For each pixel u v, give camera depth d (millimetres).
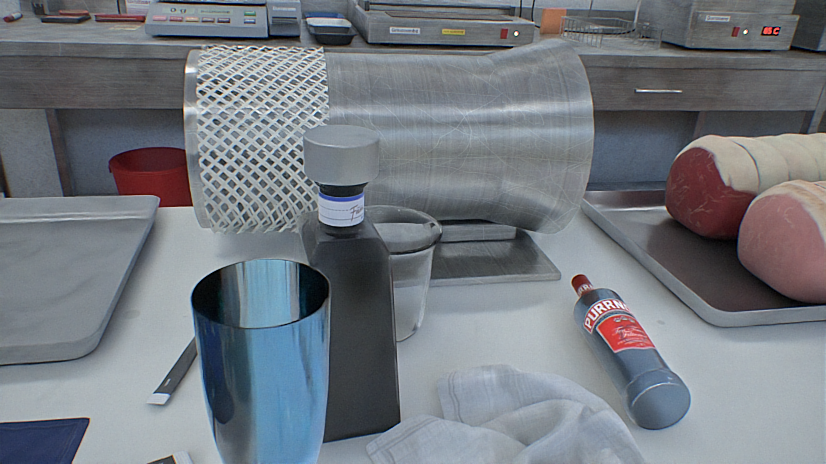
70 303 473
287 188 486
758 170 597
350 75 493
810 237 501
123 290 496
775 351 465
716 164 610
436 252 570
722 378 431
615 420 345
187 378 401
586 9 2507
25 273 510
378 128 483
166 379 390
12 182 2404
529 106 505
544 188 521
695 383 424
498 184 521
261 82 474
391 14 1790
